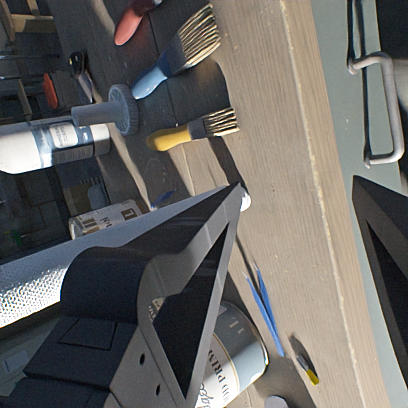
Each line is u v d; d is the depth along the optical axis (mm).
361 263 329
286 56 258
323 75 276
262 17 266
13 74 4689
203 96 359
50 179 5472
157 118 460
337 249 284
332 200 281
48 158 581
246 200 339
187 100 386
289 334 360
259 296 385
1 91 4645
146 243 86
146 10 384
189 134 381
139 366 63
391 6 700
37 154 565
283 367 388
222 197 111
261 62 280
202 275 105
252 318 412
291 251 318
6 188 4771
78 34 614
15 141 541
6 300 210
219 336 392
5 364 4639
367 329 309
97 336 62
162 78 398
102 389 54
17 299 213
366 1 340
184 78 378
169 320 99
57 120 592
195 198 311
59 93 2188
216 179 385
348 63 319
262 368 407
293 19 255
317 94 271
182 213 102
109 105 500
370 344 311
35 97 5100
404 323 81
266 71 279
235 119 317
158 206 550
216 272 104
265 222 336
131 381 60
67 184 5105
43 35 3691
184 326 96
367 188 99
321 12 297
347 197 317
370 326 312
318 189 272
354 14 328
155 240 87
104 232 259
